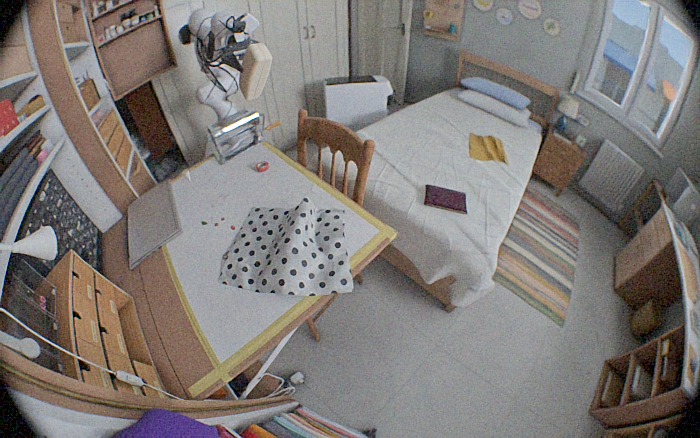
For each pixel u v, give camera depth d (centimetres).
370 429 77.0
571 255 131.5
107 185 54.0
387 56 254.9
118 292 38.0
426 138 139.0
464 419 75.6
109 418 8.1
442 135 142.4
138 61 67.2
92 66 44.4
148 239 53.5
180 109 120.8
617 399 45.9
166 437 11.1
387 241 57.0
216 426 23.9
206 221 61.1
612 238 137.6
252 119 79.9
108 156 51.4
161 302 43.7
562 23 103.2
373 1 212.1
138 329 37.1
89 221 49.8
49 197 27.6
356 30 260.7
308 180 71.7
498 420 71.4
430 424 76.5
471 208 100.1
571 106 131.8
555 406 66.7
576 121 147.1
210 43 52.9
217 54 57.2
